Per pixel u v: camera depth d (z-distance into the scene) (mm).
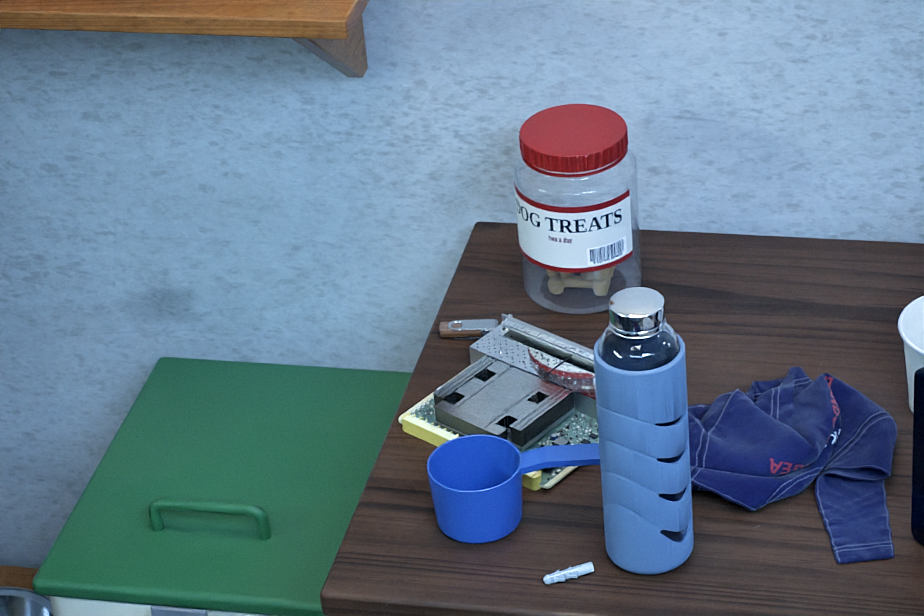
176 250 2638
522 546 2066
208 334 2691
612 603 1996
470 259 2450
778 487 2080
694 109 2407
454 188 2518
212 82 2511
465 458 2109
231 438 2535
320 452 2502
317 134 2518
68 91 2556
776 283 2371
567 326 2337
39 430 2822
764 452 2098
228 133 2541
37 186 2632
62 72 2545
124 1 2260
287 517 2417
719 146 2423
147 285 2673
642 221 2490
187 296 2669
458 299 2391
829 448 2120
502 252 2456
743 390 2228
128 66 2523
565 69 2414
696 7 2346
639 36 2376
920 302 2180
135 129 2564
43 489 2870
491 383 2217
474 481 2122
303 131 2520
